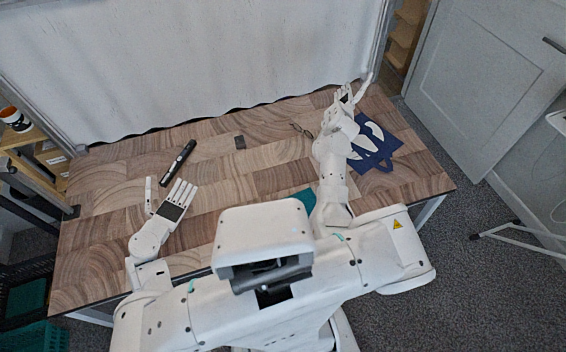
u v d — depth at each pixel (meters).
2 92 1.030
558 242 1.690
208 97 1.360
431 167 1.221
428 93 2.219
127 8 0.993
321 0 1.165
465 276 1.700
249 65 1.301
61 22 0.968
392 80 2.711
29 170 1.422
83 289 1.006
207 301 0.414
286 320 0.435
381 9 1.256
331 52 1.398
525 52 1.453
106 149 1.368
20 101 1.072
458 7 1.745
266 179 1.228
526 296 1.624
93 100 1.210
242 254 0.332
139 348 0.415
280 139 1.350
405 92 2.524
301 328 0.489
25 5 0.860
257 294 0.584
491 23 1.578
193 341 0.403
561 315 1.564
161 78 1.231
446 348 1.505
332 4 1.203
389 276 0.459
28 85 1.088
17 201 1.836
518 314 1.577
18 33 0.962
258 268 0.378
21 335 1.638
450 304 1.621
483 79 1.732
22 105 1.087
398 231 0.494
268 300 0.633
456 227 1.872
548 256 1.742
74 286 1.014
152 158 1.323
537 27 1.369
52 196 1.079
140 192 1.222
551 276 1.677
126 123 1.359
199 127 1.419
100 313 1.173
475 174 1.990
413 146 1.289
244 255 0.332
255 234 0.352
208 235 1.097
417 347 1.514
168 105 1.342
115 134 1.370
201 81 1.290
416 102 2.372
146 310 0.453
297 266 0.390
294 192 1.185
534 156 1.687
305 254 0.348
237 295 0.387
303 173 1.236
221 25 1.139
